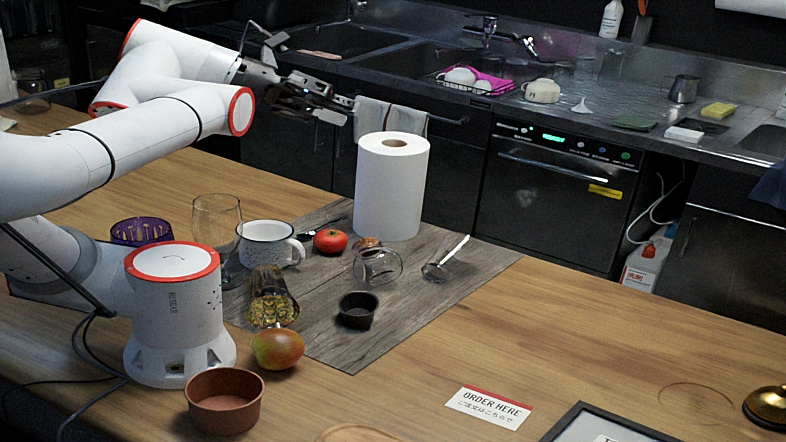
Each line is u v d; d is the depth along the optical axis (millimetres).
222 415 1088
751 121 2653
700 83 2852
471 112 2752
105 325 1323
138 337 1180
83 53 3656
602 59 2993
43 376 1204
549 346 1343
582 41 3000
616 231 2679
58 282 1102
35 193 776
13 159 762
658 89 2909
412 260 1559
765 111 2751
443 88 2769
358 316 1329
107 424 1130
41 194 781
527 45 3033
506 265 1562
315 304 1407
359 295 1390
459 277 1514
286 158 3299
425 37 3333
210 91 1099
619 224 2661
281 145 3280
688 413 1214
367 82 2917
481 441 1136
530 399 1221
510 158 2685
